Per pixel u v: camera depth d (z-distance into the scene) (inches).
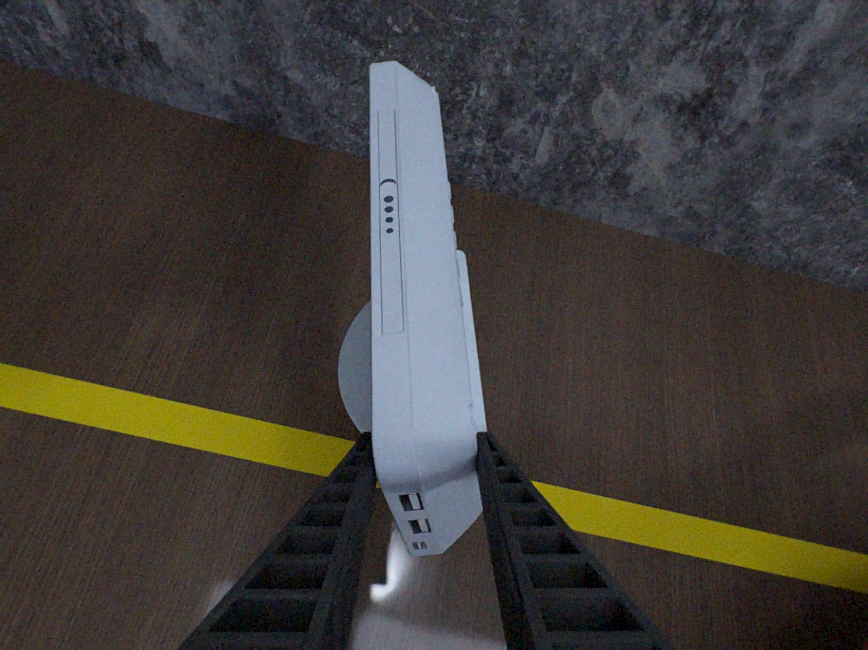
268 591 3.77
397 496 6.28
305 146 19.47
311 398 15.50
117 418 14.37
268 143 19.24
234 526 13.73
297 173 18.89
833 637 15.07
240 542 13.60
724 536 15.79
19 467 13.49
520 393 16.68
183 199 17.65
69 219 16.65
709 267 20.23
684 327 18.83
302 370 15.82
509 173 19.18
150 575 12.96
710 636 14.53
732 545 15.72
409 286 6.91
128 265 16.32
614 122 16.96
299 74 17.41
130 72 18.38
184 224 17.25
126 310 15.70
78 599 12.52
